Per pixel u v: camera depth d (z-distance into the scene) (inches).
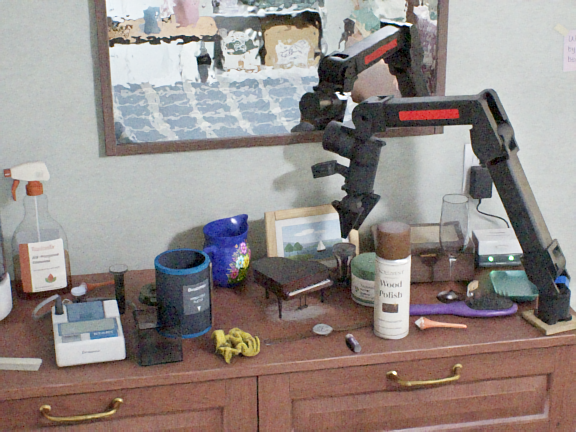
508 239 98.11
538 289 87.57
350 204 90.84
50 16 90.92
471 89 99.57
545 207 105.07
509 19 97.87
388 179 101.25
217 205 99.26
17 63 91.79
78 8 91.08
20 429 83.29
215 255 94.09
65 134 94.59
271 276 90.09
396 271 85.30
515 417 90.70
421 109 87.82
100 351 83.75
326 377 85.94
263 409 85.96
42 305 86.48
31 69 92.16
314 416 87.04
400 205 102.38
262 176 99.03
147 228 98.87
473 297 91.65
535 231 86.75
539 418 90.89
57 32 91.47
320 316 90.96
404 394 88.01
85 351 83.47
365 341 87.16
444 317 90.66
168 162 97.06
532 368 88.96
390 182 101.39
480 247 98.04
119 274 89.57
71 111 93.98
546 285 87.14
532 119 101.64
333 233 97.01
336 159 99.68
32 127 93.89
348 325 89.27
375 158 91.78
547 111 101.62
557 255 87.95
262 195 99.67
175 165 97.26
